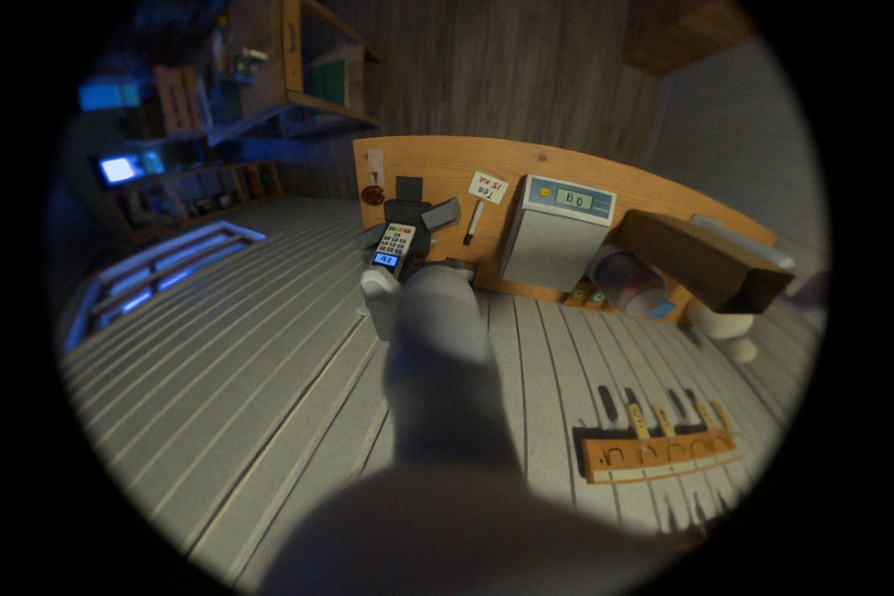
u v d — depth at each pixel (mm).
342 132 1220
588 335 363
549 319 420
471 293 130
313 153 1407
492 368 65
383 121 1095
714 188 297
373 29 732
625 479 93
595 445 148
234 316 327
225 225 979
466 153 336
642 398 199
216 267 493
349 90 827
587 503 92
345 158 1344
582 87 639
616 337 346
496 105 854
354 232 887
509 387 269
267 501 80
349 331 368
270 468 116
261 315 352
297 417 190
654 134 566
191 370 179
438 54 767
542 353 330
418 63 823
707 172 320
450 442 55
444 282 123
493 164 332
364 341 343
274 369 248
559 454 160
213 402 158
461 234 443
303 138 1339
